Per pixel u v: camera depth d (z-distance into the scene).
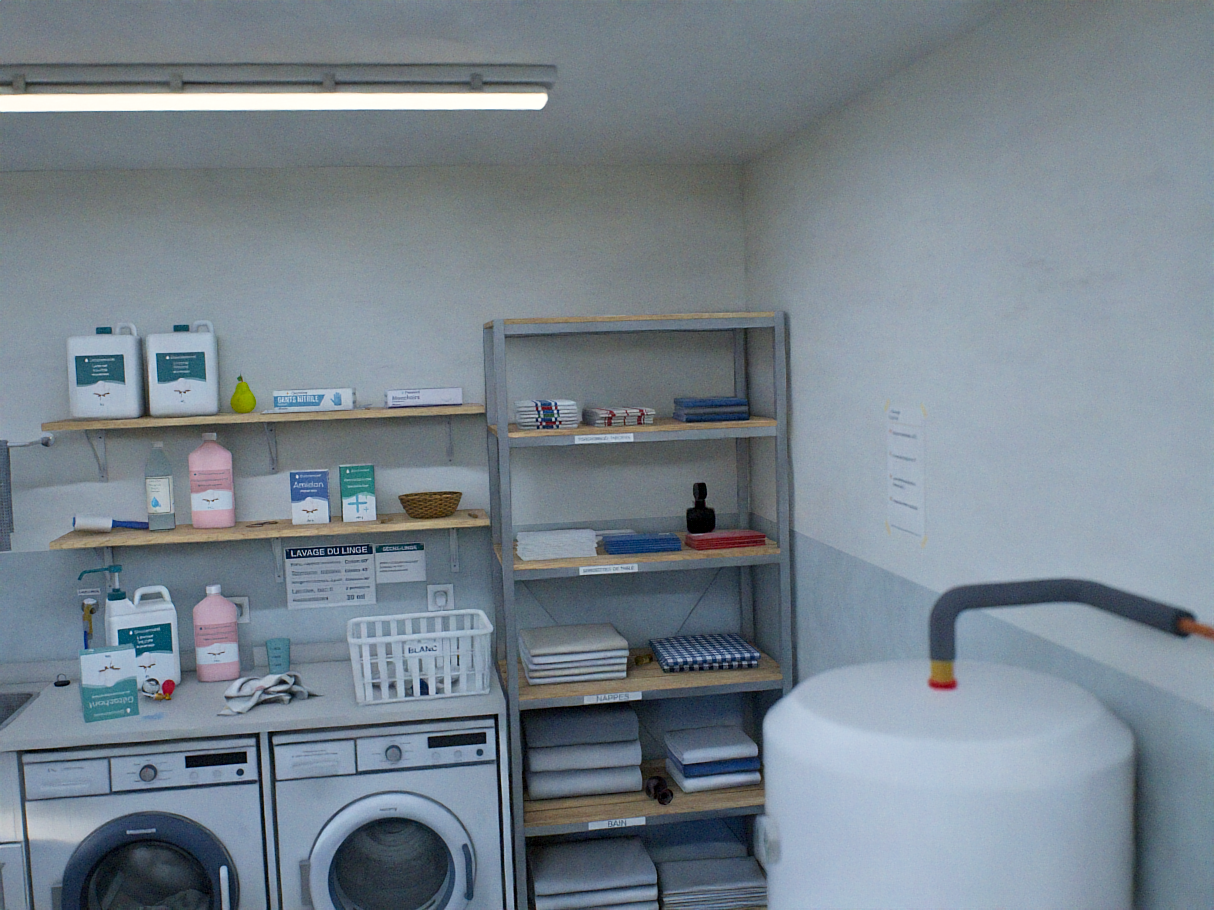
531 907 3.788
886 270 2.827
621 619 3.996
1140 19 1.817
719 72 2.648
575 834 4.020
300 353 3.762
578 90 2.783
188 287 3.692
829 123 3.150
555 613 3.957
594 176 3.881
